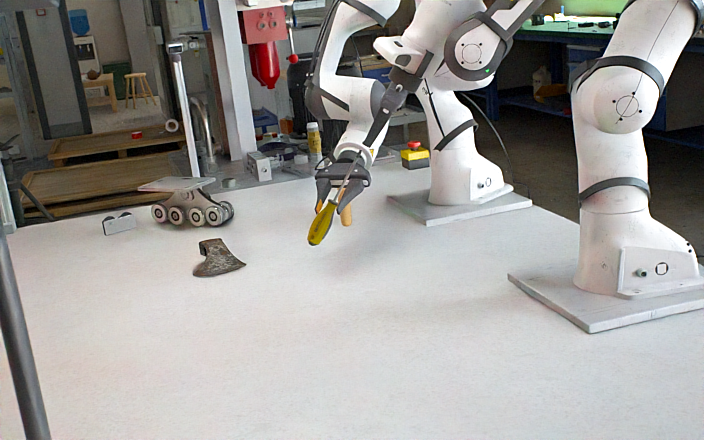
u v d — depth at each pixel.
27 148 7.986
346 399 1.213
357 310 1.531
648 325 1.340
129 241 2.153
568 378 1.202
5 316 0.630
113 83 12.712
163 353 1.447
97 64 12.640
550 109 6.887
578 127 1.447
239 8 3.250
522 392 1.177
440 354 1.319
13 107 12.349
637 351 1.259
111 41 12.946
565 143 6.419
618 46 1.327
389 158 3.325
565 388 1.175
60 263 2.034
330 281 1.695
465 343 1.347
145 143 7.435
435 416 1.140
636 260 1.411
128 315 1.643
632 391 1.149
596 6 7.047
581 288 1.467
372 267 1.748
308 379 1.288
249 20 3.272
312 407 1.202
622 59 1.306
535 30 6.526
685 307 1.370
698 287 1.415
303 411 1.194
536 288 1.494
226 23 3.221
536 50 7.725
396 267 1.731
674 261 1.421
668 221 4.364
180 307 1.651
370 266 1.756
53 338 1.574
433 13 1.494
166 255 1.998
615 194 1.393
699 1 1.293
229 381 1.313
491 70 1.431
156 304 1.683
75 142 7.954
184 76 9.825
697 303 1.375
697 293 1.399
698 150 5.730
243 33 3.326
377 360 1.324
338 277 1.713
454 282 1.612
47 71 9.440
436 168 2.084
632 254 1.407
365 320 1.482
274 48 3.350
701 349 1.245
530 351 1.296
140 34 12.580
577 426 1.080
